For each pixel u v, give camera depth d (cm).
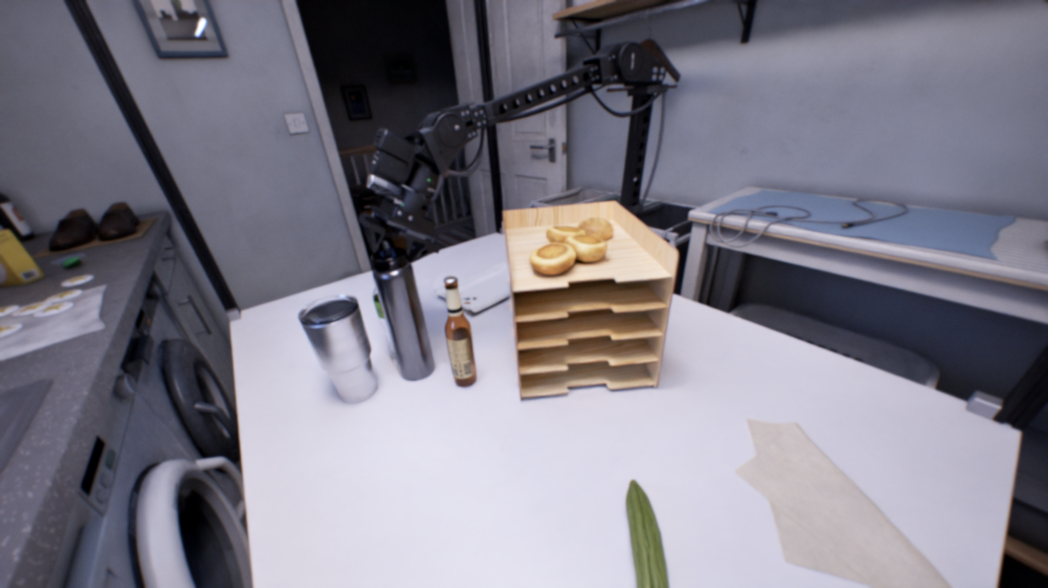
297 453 60.2
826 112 109.7
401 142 56.6
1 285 88.5
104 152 141.7
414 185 60.6
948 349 106.6
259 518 50.7
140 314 98.7
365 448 60.1
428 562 44.3
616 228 77.3
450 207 521.2
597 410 63.7
